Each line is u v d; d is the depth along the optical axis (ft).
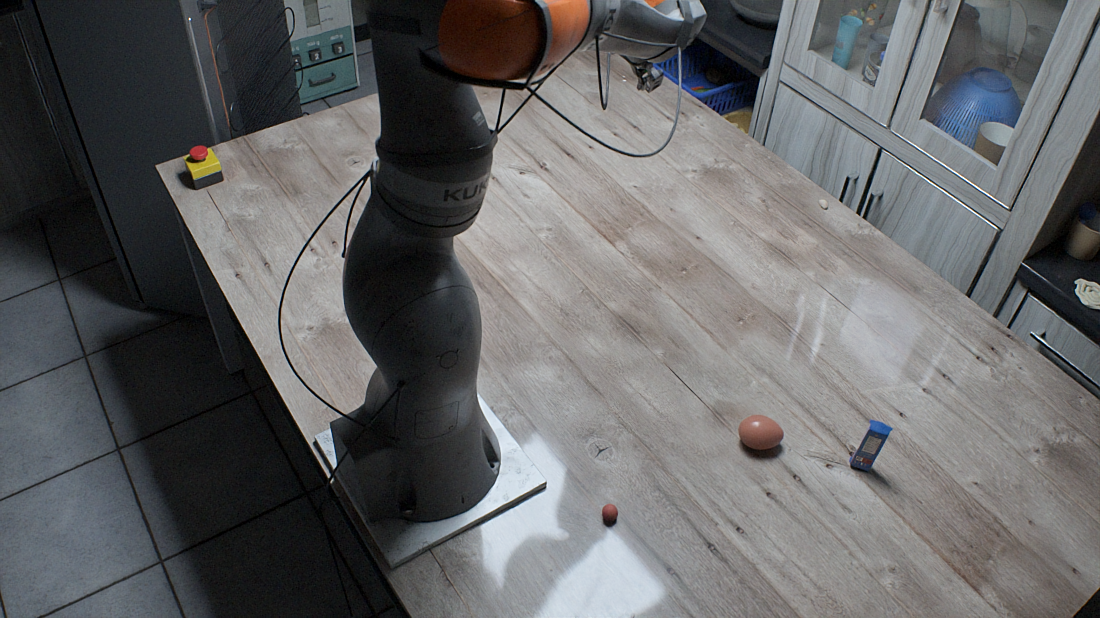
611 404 5.058
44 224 9.710
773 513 4.558
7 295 8.866
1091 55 4.794
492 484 4.565
